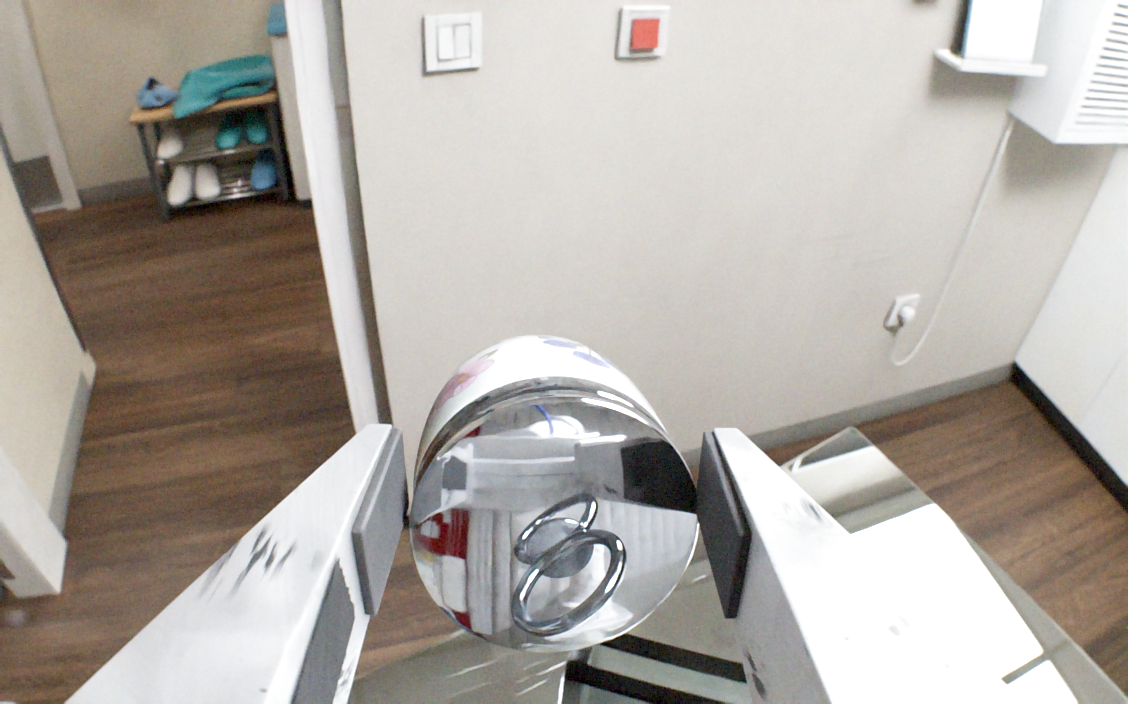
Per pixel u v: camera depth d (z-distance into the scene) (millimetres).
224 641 76
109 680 67
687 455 1780
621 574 115
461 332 1304
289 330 2147
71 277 2304
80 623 1361
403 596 1510
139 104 2343
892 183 1402
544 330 1365
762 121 1208
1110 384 1709
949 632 78
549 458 129
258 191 2650
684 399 1633
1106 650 1404
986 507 1747
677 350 1518
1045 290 1884
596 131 1125
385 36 925
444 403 150
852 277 1551
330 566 94
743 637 106
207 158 2760
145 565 1497
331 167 1066
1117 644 1413
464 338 1316
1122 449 1686
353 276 1205
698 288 1420
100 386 1914
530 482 129
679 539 139
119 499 1627
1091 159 1573
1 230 1430
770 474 117
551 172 1149
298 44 929
